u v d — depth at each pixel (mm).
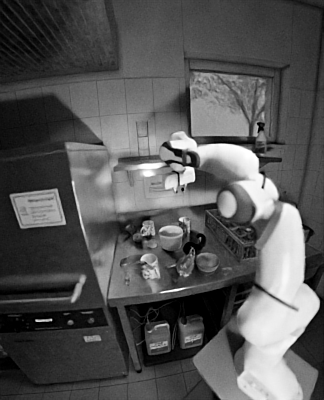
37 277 547
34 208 469
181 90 1083
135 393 849
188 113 1240
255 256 820
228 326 633
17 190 444
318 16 1017
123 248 1041
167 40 969
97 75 982
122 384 895
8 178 429
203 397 803
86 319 656
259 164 1169
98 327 690
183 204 1358
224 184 1357
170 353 1048
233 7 942
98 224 708
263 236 345
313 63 1136
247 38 1021
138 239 1070
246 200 362
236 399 403
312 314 336
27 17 471
